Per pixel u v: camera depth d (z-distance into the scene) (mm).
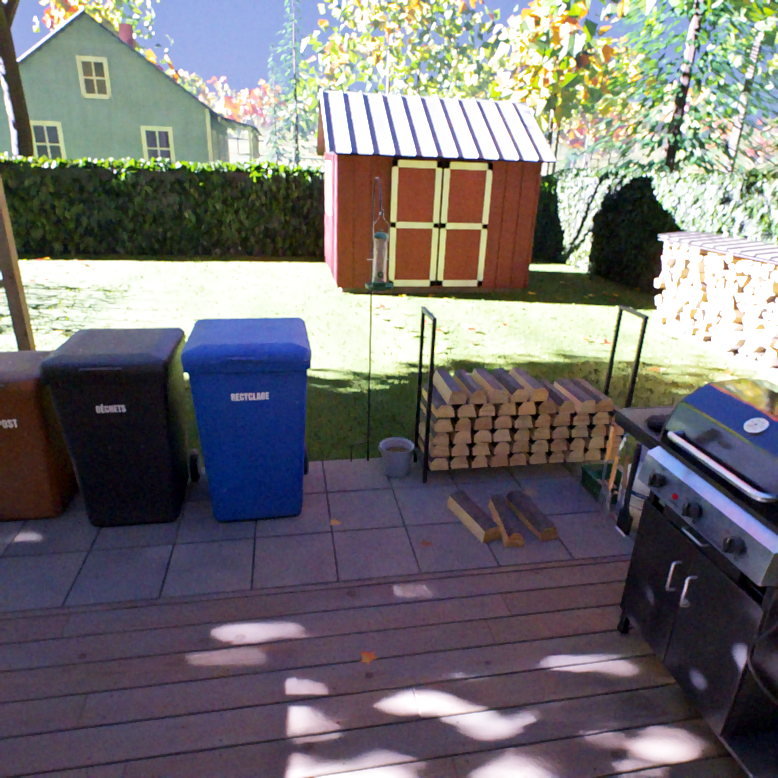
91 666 2198
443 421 3362
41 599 2518
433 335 3201
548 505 3370
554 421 3512
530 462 3592
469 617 2508
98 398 2675
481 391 3343
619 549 3001
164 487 2952
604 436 3672
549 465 3829
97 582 2630
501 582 2727
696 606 1957
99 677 2153
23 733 1935
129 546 2882
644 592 2247
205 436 2818
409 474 3652
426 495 3425
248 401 2779
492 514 3238
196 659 2246
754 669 1734
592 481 3482
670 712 2099
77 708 2030
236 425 2824
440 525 3145
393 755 1909
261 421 2841
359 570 2772
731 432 1844
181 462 3177
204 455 2873
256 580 2681
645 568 2235
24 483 2937
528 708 2094
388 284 3123
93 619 2421
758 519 1698
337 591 2631
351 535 3032
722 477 1829
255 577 2700
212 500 3002
